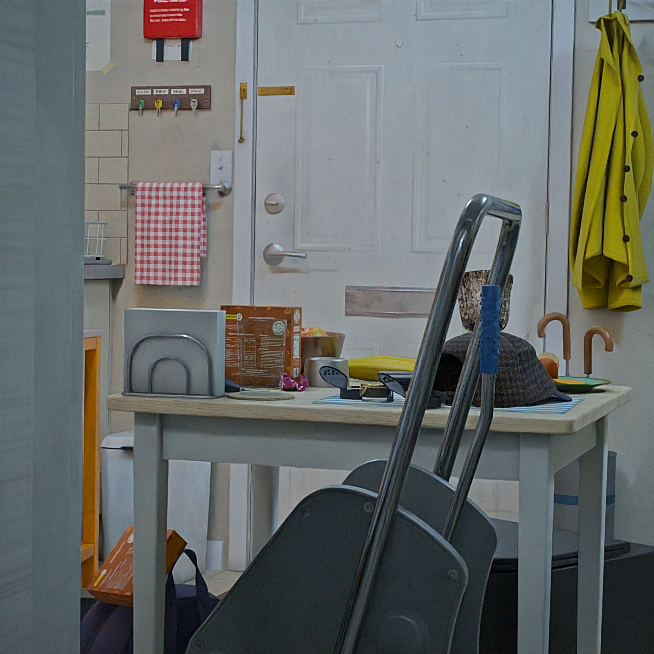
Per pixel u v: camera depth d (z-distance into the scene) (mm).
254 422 2321
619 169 4199
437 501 1736
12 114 431
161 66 4794
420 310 4559
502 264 1758
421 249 4554
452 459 1784
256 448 2322
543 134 4433
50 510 523
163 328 2346
